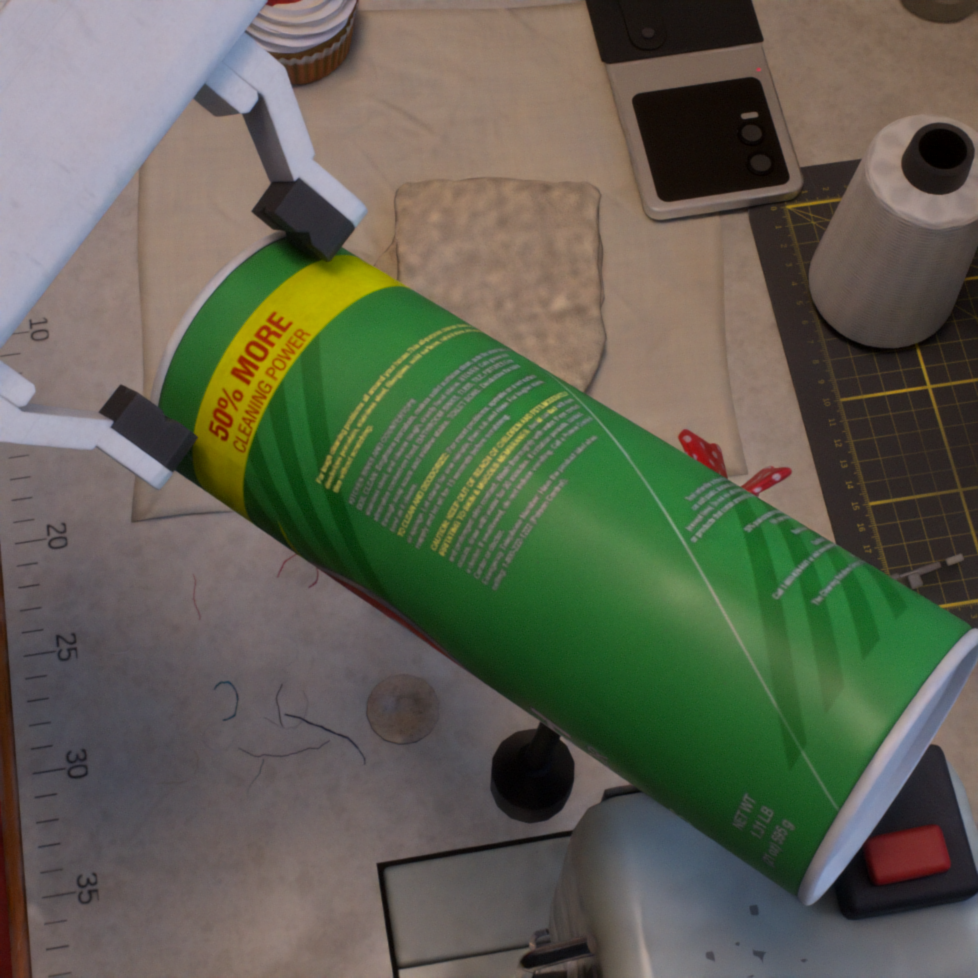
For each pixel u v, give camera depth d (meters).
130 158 0.352
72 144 0.346
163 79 0.351
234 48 0.364
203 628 0.720
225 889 0.680
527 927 0.674
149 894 0.678
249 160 0.807
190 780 0.696
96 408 0.758
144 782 0.695
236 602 0.725
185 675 0.713
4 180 0.342
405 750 0.702
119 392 0.381
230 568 0.731
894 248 0.701
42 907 0.676
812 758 0.329
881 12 0.847
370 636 0.721
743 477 0.751
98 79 0.346
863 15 0.847
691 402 0.764
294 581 0.729
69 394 0.760
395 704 0.709
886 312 0.740
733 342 0.776
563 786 0.571
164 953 0.670
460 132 0.815
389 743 0.703
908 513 0.743
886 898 0.436
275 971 0.668
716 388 0.767
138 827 0.688
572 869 0.466
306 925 0.675
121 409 0.371
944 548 0.737
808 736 0.330
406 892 0.679
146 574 0.729
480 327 0.760
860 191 0.700
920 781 0.447
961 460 0.753
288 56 0.795
